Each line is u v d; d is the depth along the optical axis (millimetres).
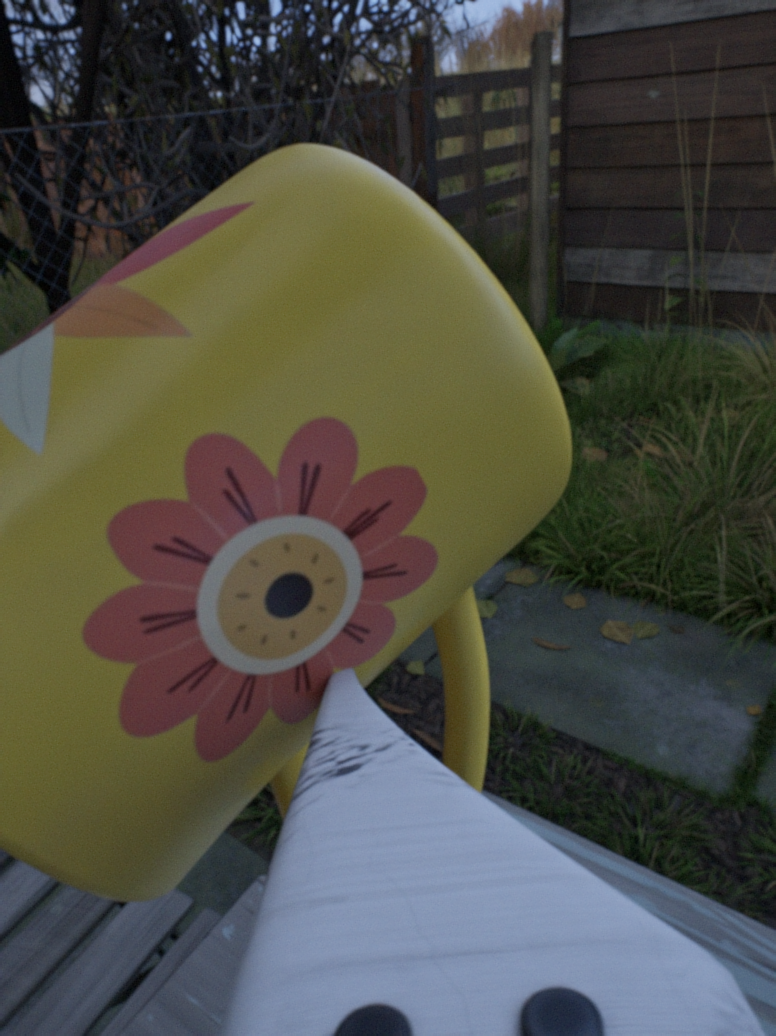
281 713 111
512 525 126
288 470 100
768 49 2350
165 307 104
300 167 114
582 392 2654
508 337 109
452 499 112
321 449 101
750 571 1677
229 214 112
